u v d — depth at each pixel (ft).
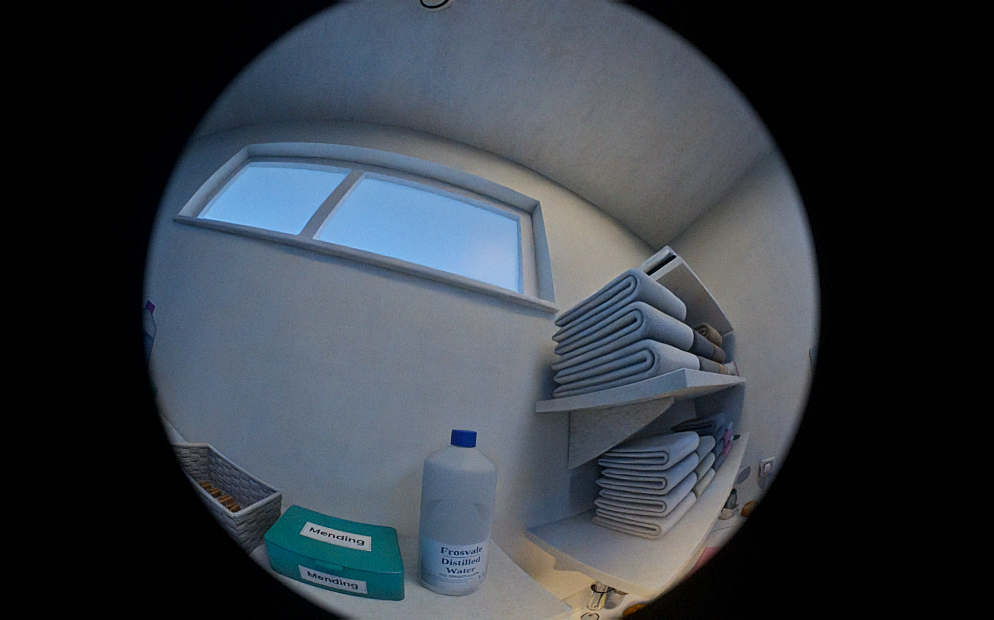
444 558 0.396
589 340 1.138
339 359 1.029
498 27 1.047
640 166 2.461
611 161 2.559
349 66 1.321
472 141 2.653
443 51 1.381
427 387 1.155
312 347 0.988
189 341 0.525
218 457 0.322
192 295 0.616
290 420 0.767
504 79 1.750
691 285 1.334
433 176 2.320
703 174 2.028
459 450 0.671
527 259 2.263
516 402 1.301
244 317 0.835
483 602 0.266
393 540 0.484
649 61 0.897
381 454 0.899
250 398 0.691
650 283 0.871
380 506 0.751
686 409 2.054
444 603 0.246
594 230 2.810
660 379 0.602
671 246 3.616
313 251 1.210
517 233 2.547
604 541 0.590
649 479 0.686
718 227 2.393
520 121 2.299
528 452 1.173
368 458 0.862
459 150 2.496
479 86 1.868
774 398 0.905
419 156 2.118
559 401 1.120
